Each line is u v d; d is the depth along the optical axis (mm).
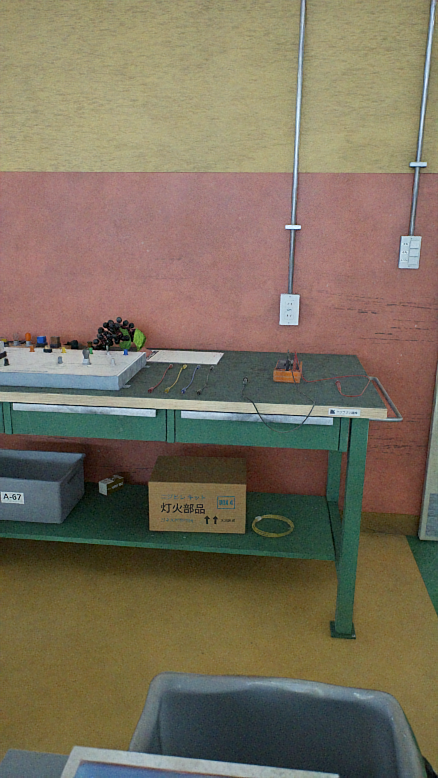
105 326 2333
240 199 2297
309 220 2289
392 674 1767
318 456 2534
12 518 2261
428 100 2139
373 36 2106
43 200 2383
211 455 2587
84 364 1944
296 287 2360
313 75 2159
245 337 2436
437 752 1503
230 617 2017
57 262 2442
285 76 2170
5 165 2366
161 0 2151
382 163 2210
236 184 2285
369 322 2364
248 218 2312
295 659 1823
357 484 1793
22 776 588
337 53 2132
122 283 2434
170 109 2243
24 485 2217
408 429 2459
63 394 1773
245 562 2353
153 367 2124
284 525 2258
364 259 2304
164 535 2172
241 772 557
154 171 2308
